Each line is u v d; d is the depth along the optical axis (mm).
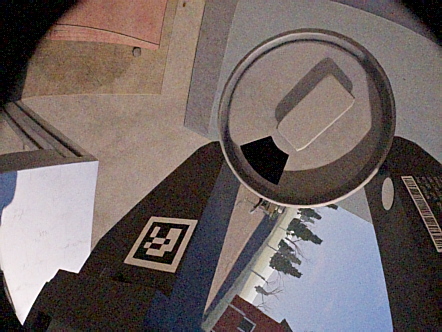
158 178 1852
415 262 50
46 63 200
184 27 1286
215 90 1519
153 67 329
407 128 1071
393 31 923
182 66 1454
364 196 1322
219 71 1448
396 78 1007
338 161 71
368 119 64
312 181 76
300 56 63
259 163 125
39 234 268
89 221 339
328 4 1008
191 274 64
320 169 73
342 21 1015
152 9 267
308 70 64
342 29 1031
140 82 324
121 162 1426
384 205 72
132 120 1336
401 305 55
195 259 66
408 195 61
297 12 1093
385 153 63
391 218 67
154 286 55
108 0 212
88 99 1027
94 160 297
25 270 266
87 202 319
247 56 64
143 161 1601
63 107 938
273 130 73
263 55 66
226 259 6335
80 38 215
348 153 69
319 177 74
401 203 60
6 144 775
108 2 214
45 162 243
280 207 5222
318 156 72
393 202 66
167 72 1373
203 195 77
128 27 253
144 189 1765
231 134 78
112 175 1412
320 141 70
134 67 301
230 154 80
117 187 1501
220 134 75
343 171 71
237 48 1331
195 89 1592
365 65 60
